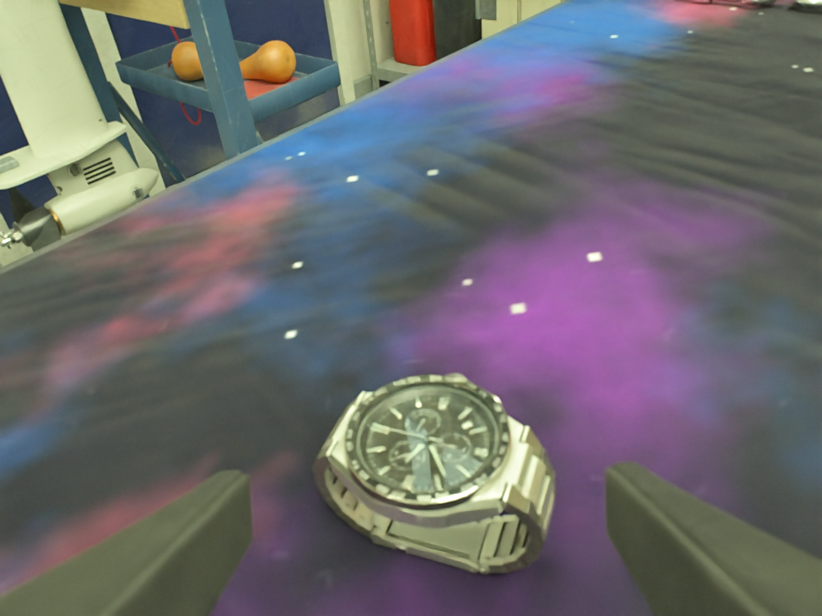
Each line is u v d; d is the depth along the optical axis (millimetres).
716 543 64
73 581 60
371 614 124
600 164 256
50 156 1018
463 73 352
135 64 1291
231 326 198
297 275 216
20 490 156
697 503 76
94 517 148
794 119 270
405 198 250
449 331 187
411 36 2599
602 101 304
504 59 363
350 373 177
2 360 196
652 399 159
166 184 2270
